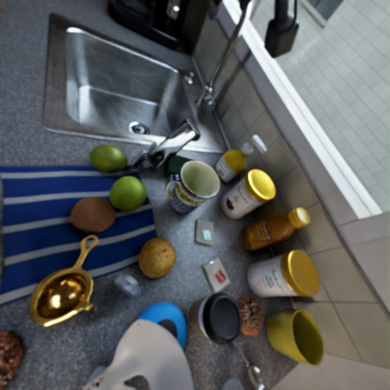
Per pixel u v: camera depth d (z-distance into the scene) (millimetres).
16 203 302
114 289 307
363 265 350
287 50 190
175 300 343
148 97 816
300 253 378
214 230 460
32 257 280
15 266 267
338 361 394
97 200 344
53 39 508
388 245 321
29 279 268
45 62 464
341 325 378
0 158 323
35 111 392
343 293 372
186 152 548
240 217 515
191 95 710
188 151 554
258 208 554
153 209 410
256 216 557
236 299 400
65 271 268
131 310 305
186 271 378
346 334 372
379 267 331
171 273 362
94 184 374
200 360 317
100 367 247
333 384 405
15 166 325
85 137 415
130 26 714
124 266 328
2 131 345
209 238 433
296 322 410
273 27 177
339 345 384
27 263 275
